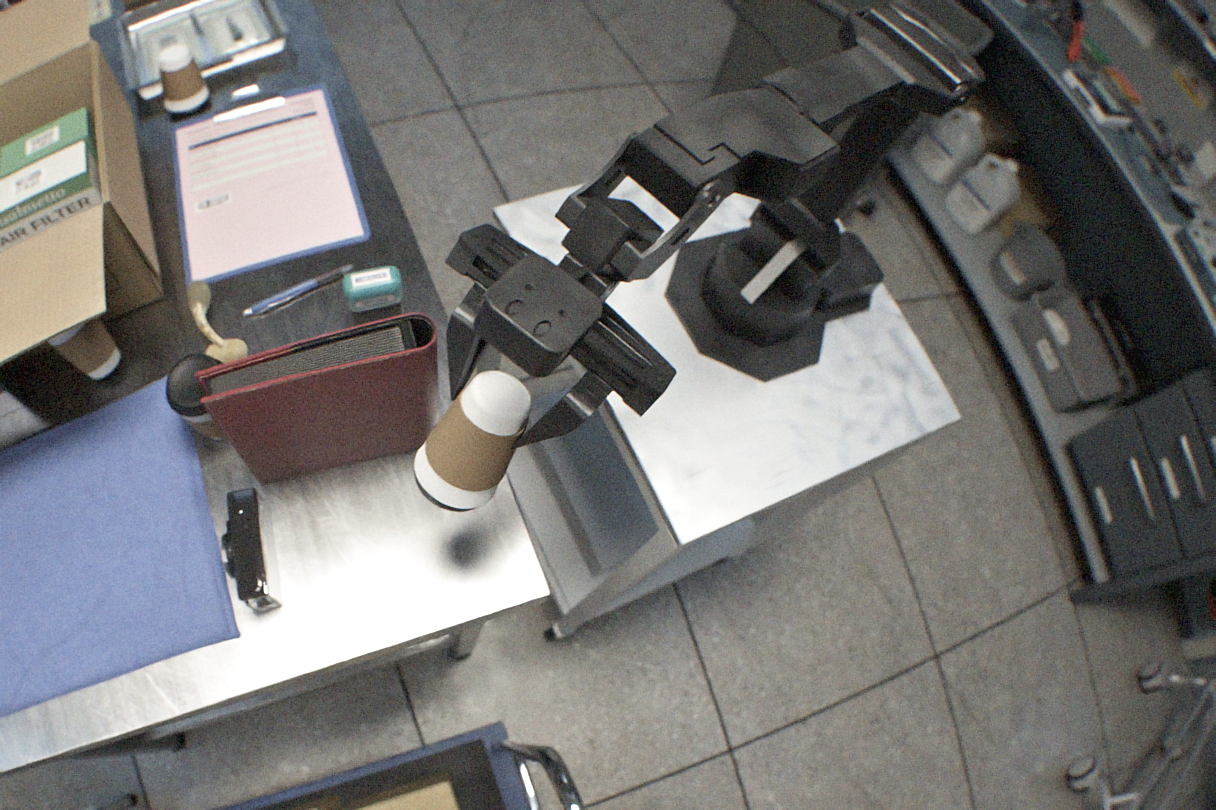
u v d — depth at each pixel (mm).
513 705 1603
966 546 1686
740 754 1597
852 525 1682
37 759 688
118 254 656
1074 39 880
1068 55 944
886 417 764
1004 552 1688
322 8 1929
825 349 774
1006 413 1754
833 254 608
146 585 713
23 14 601
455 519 733
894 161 1730
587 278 350
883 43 331
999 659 1643
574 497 1339
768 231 642
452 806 1164
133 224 654
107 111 628
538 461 1428
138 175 731
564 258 349
